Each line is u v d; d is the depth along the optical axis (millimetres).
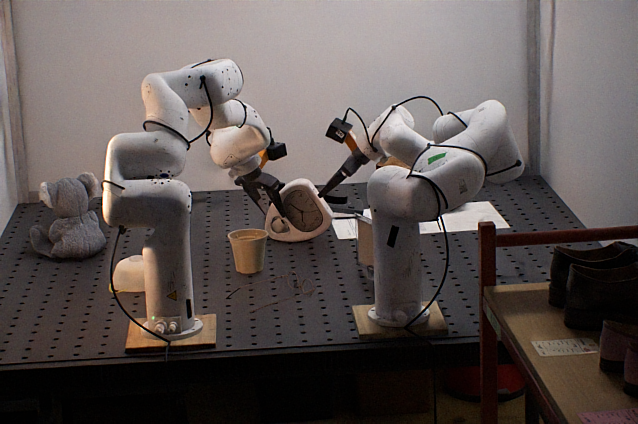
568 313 2208
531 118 4207
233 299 3288
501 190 4105
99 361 2958
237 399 4915
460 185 2959
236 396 4941
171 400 4930
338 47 4155
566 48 3826
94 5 4087
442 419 4690
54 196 3609
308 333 3056
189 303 3032
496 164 3168
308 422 4707
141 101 4160
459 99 4212
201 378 2960
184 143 3048
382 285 3040
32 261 3634
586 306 2192
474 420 4668
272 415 4696
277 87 4173
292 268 3502
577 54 3706
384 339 3003
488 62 4190
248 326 3112
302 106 4190
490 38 4174
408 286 3031
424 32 4159
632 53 3191
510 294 2372
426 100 4207
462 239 3663
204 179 4226
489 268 2413
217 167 4220
